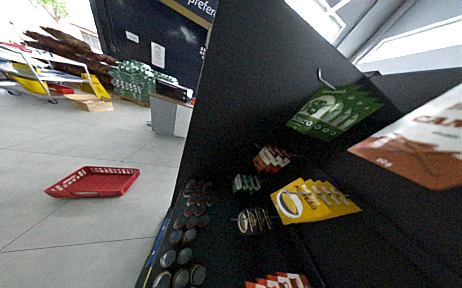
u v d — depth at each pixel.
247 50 0.230
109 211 0.805
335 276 0.234
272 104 0.329
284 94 0.311
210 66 0.242
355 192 0.249
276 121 0.379
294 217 0.204
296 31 0.218
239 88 0.284
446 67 2.360
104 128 1.588
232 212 0.582
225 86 0.276
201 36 3.352
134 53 3.447
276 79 0.279
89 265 0.584
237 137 0.412
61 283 0.518
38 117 1.344
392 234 0.181
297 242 0.306
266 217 0.336
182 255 0.321
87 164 1.049
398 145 0.122
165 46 3.416
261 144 0.459
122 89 2.619
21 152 0.943
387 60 3.285
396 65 3.073
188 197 0.556
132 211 0.852
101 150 1.242
